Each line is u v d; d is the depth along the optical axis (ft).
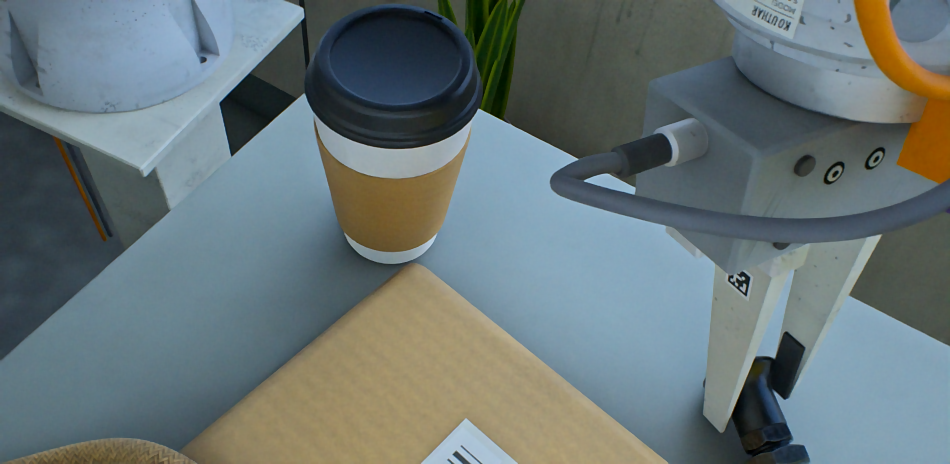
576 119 4.173
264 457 0.940
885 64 0.489
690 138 0.701
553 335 1.166
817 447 1.103
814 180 0.717
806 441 1.107
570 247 1.261
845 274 0.944
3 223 5.096
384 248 1.147
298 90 5.351
